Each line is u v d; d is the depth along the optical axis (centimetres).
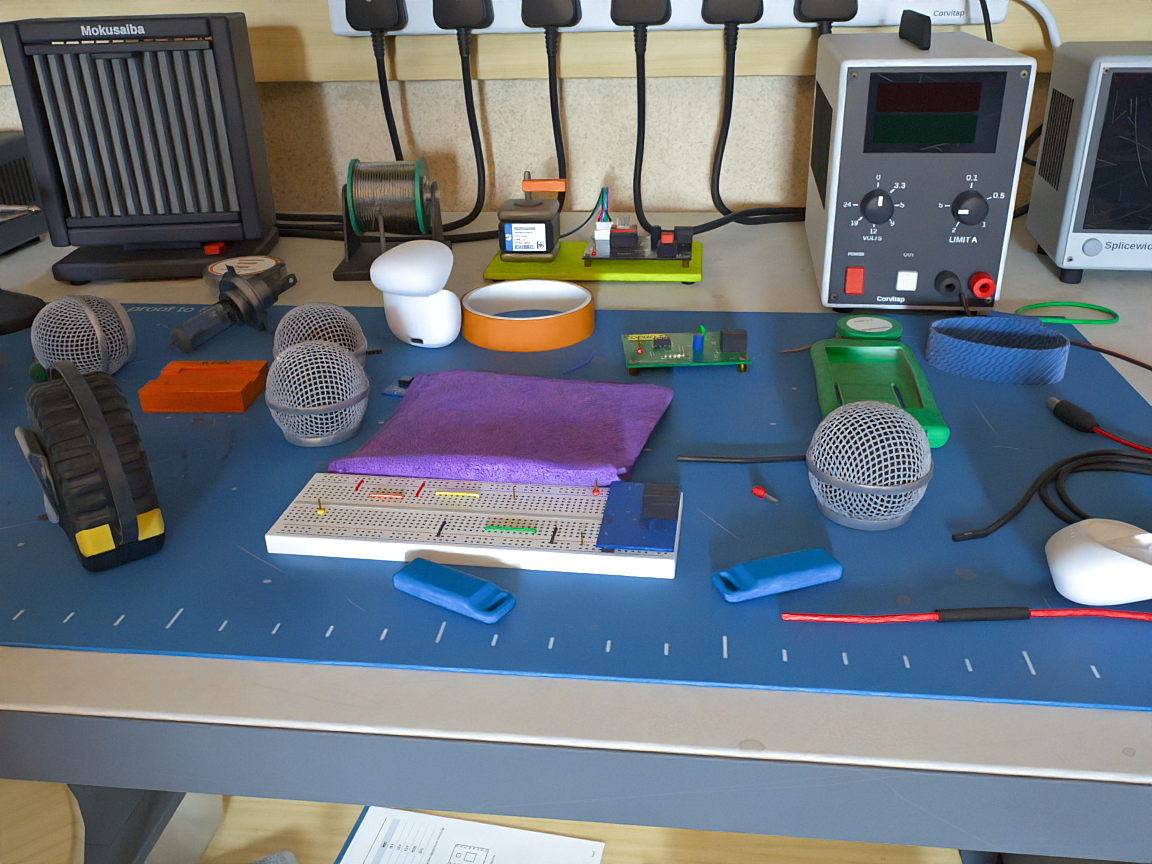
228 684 34.0
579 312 61.6
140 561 40.8
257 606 37.7
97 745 33.3
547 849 116.2
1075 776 29.4
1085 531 35.9
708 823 31.6
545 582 38.7
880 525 41.2
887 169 61.0
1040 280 71.9
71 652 35.8
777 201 94.0
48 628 36.8
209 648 35.5
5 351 63.5
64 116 74.1
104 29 70.9
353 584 38.9
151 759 33.3
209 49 72.0
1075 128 66.9
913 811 30.4
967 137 59.4
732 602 37.0
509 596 36.9
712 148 92.6
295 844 118.0
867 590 37.6
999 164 59.9
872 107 59.5
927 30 62.1
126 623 37.0
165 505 44.9
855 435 40.2
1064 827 30.0
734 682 33.1
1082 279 71.8
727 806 31.2
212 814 122.4
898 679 33.1
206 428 52.2
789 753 30.5
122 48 71.5
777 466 46.8
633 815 31.8
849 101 59.7
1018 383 54.6
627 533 39.3
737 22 79.0
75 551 40.1
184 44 71.7
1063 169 69.1
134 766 33.5
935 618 35.5
